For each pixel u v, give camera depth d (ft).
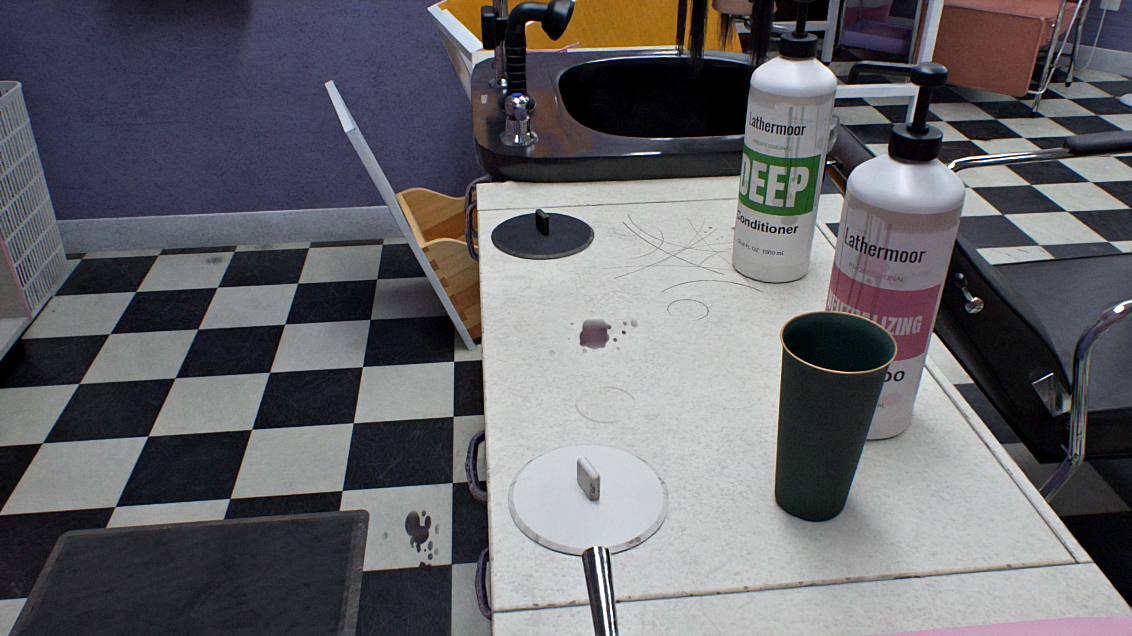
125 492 6.357
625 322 2.888
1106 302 5.771
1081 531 6.007
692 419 2.463
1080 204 10.467
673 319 2.908
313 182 9.403
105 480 6.465
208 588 5.582
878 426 2.353
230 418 7.076
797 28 2.774
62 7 8.281
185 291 8.791
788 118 2.798
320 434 6.903
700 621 1.882
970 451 2.345
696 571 1.999
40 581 5.650
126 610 5.437
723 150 3.859
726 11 4.253
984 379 4.936
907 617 1.890
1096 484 6.399
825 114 2.820
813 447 1.996
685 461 2.315
